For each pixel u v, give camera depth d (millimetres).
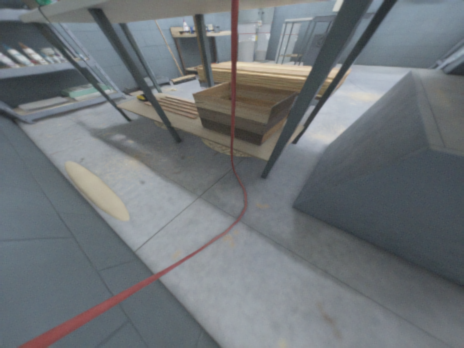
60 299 280
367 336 405
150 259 559
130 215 699
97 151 1097
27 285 269
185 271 528
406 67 2933
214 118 780
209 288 491
